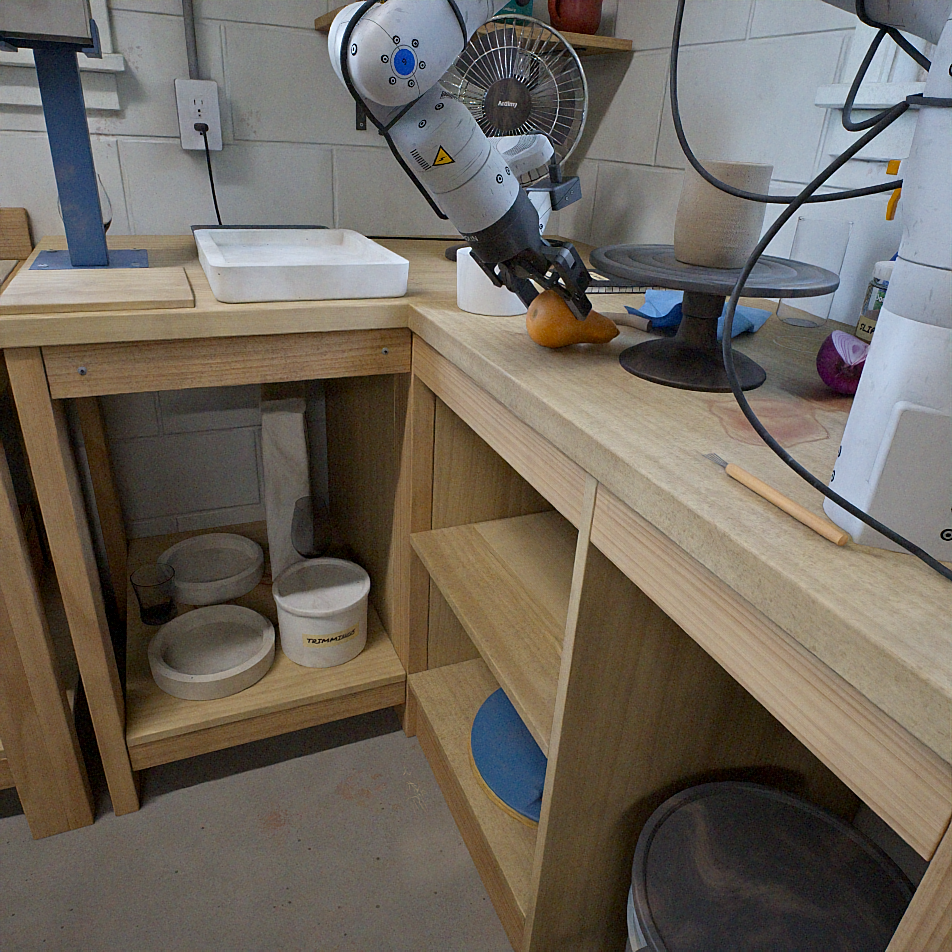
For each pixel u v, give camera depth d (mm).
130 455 1594
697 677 811
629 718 793
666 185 1382
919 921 381
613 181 1537
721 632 502
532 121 1224
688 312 755
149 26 1286
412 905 1089
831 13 1012
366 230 1590
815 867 779
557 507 702
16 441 1490
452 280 1173
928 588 419
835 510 484
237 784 1268
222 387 1611
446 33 567
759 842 804
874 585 419
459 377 897
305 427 1451
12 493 938
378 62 548
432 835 1199
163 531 1699
